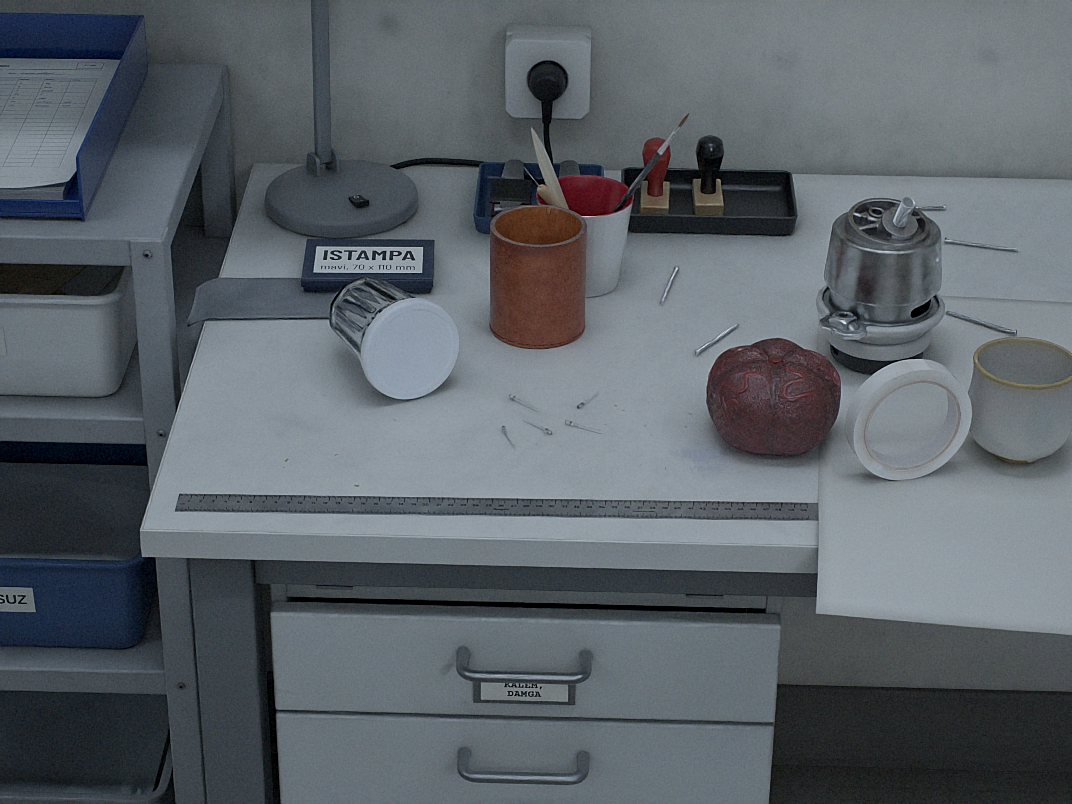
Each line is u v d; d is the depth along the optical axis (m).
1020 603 1.855
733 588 1.975
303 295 2.249
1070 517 1.931
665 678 2.013
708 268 2.306
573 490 1.964
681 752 2.050
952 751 2.850
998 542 1.898
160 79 2.410
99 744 2.646
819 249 2.342
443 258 2.320
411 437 2.034
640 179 2.228
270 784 2.121
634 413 2.070
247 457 2.004
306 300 2.241
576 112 2.431
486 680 1.974
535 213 2.189
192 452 2.010
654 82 2.459
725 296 2.257
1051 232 2.378
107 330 2.183
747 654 1.998
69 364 2.202
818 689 2.818
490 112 2.481
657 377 2.124
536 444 2.025
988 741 2.842
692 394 2.099
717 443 2.029
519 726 2.042
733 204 2.420
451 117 2.485
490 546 1.906
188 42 2.454
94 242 2.108
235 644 2.004
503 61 2.453
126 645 2.360
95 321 2.175
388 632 1.999
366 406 2.077
